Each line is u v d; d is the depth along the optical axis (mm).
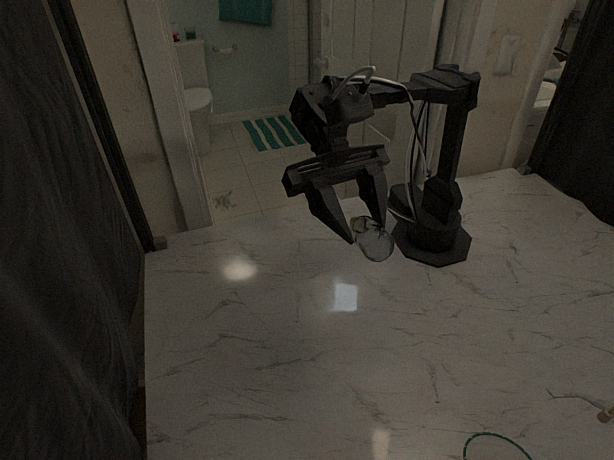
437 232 895
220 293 857
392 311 816
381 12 1239
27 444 324
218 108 3296
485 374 697
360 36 1402
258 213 2382
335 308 824
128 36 727
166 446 604
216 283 880
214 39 2907
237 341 762
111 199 784
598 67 949
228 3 2699
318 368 717
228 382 695
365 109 418
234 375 706
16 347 332
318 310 821
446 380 691
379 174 491
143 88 804
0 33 434
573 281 869
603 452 579
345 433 623
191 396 673
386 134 1458
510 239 985
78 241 592
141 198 978
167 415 645
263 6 2769
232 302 838
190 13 2727
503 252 948
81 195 627
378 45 1316
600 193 1030
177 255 950
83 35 698
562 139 1111
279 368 717
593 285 858
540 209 1084
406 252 938
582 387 668
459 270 903
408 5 1112
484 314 803
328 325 791
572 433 606
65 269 488
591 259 924
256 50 3071
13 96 452
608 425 612
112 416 522
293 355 738
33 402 344
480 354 730
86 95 671
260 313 815
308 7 2943
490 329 774
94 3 670
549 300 827
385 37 1263
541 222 1038
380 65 1344
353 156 510
